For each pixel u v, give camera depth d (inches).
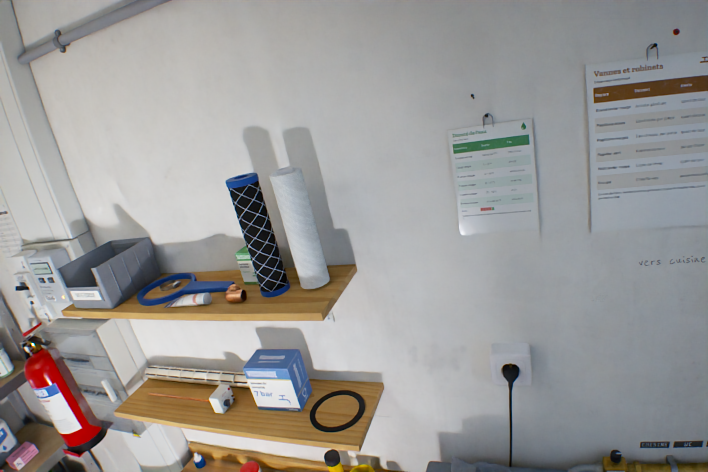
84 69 37.61
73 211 43.57
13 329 56.78
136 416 43.15
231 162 36.91
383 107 31.41
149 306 37.07
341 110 32.38
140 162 39.79
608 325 32.95
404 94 30.62
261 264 33.28
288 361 39.11
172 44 34.16
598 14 25.29
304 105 33.06
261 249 32.88
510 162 30.18
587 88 26.96
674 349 32.10
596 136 27.91
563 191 30.09
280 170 32.04
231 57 33.19
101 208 43.69
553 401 37.10
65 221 42.62
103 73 37.17
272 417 39.81
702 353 31.53
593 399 35.89
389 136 32.12
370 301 38.44
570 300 33.06
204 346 47.19
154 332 48.88
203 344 47.11
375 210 34.81
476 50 28.18
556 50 26.80
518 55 27.57
